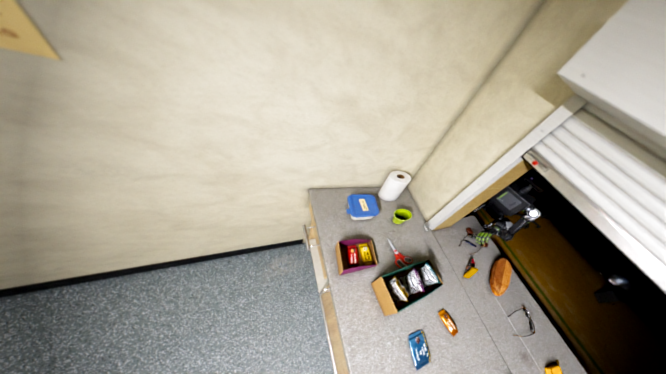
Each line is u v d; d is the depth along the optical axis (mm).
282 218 1047
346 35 468
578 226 4544
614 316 2736
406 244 961
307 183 879
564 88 558
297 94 541
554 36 566
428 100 733
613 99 349
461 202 859
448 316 800
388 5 450
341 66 522
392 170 1051
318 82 535
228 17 375
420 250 977
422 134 889
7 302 765
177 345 883
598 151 495
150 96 429
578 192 533
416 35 526
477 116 797
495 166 712
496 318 922
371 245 847
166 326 903
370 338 639
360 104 640
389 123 758
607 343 2285
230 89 473
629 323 2799
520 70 648
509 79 680
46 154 447
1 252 610
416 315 757
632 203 455
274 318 1092
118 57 366
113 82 391
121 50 360
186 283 1023
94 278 878
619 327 2616
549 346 959
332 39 465
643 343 2632
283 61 465
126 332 844
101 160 499
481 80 747
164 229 789
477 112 795
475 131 811
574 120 531
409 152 969
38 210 545
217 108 497
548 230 3607
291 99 546
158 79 411
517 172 770
